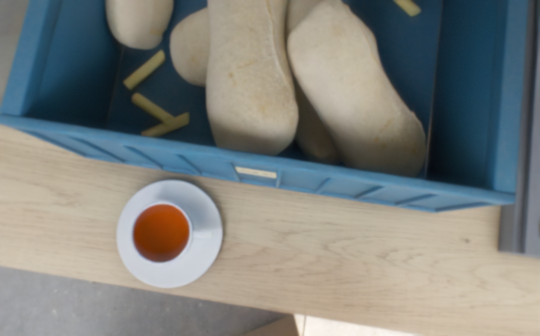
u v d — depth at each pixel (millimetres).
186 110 624
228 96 469
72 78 509
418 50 640
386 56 638
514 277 601
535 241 558
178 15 648
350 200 618
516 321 591
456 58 561
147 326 780
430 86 631
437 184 410
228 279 599
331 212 615
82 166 624
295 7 528
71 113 519
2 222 611
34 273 794
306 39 473
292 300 595
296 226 611
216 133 482
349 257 605
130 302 786
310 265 603
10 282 791
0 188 619
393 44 641
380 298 596
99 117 597
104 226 611
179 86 630
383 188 448
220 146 482
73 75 510
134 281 598
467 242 609
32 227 610
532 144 578
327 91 488
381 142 513
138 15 564
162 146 415
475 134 469
